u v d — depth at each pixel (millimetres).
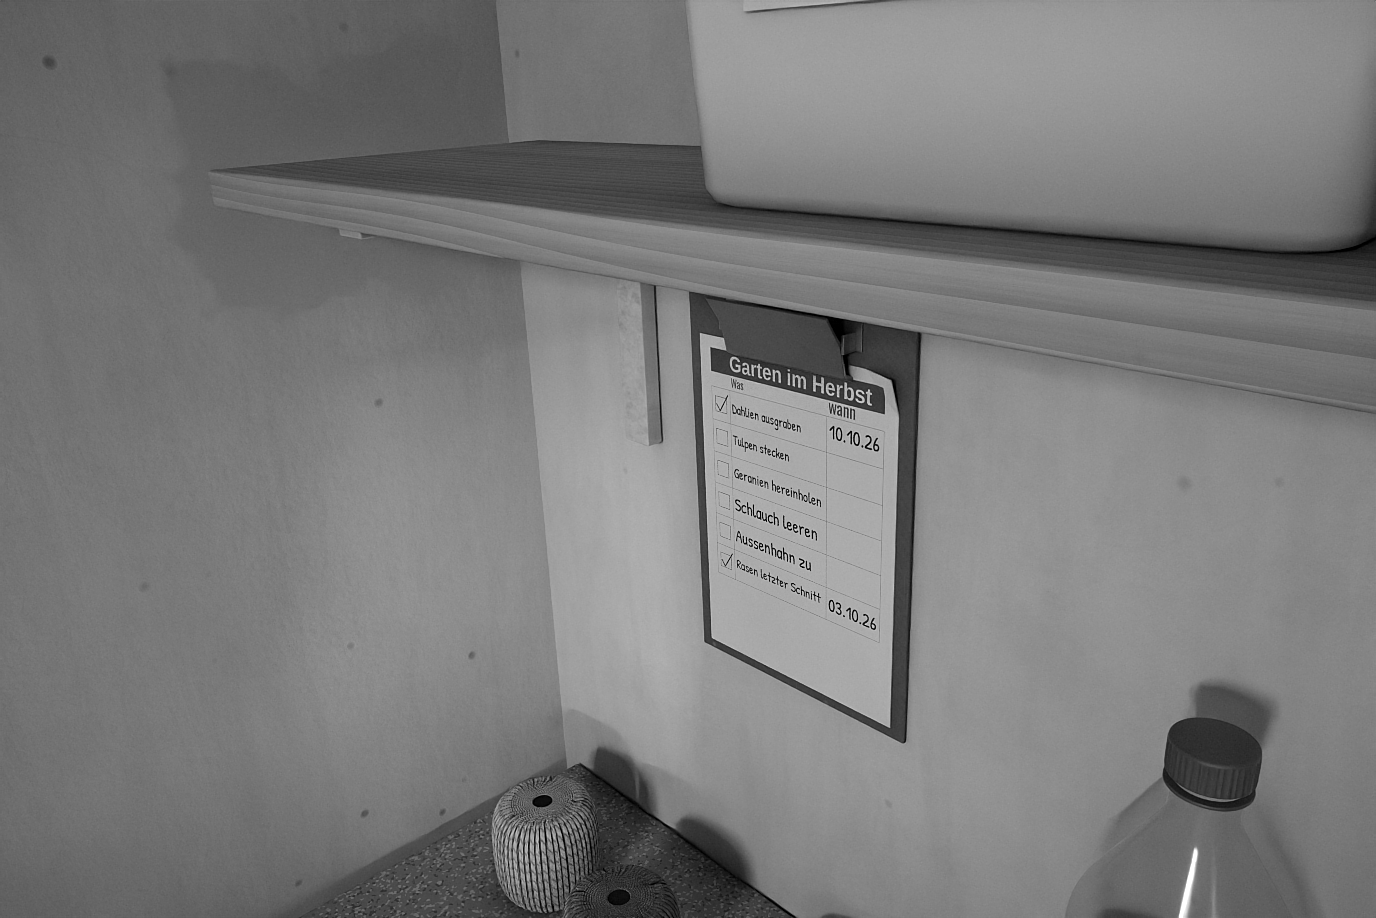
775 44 298
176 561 654
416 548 769
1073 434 479
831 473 590
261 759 724
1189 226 235
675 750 790
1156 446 451
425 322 732
